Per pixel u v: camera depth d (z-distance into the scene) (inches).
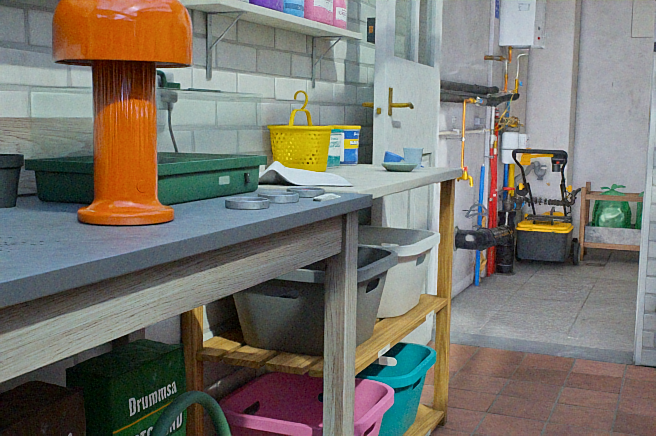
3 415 49.68
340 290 62.53
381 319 96.78
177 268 41.65
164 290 40.71
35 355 32.67
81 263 33.00
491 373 132.03
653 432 108.07
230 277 46.71
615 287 201.22
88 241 38.53
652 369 135.47
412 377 95.64
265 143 95.72
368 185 77.36
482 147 204.81
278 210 52.23
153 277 39.77
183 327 80.97
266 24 92.08
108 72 43.58
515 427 109.13
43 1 61.35
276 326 81.02
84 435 55.27
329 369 63.60
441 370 108.35
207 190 57.92
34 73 61.04
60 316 33.87
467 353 143.05
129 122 43.97
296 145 92.55
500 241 198.68
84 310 35.23
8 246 36.76
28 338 32.25
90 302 35.56
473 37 189.14
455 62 175.76
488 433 106.88
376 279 90.24
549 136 250.87
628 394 122.98
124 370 58.84
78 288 34.79
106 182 44.37
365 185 77.31
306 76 104.88
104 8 41.33
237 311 83.83
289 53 100.13
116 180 44.24
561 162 208.23
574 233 264.60
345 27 106.62
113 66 43.50
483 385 125.95
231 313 90.70
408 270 95.27
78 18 41.57
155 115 45.33
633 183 256.25
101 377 57.78
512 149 216.74
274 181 76.88
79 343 35.07
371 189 75.16
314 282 77.14
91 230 42.13
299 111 103.53
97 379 57.91
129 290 38.07
